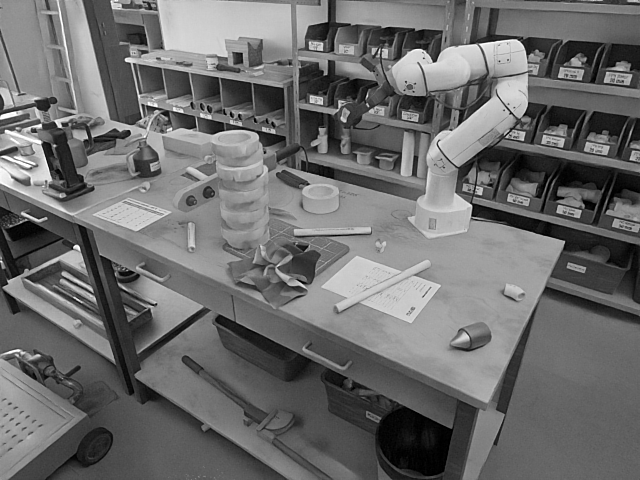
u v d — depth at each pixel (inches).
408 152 102.85
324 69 120.87
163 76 135.22
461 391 34.92
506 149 103.80
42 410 66.17
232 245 51.84
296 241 52.82
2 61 167.02
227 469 66.06
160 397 76.85
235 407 66.80
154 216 58.21
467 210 53.74
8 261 95.93
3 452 60.62
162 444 69.49
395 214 58.42
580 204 87.44
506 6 78.56
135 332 80.17
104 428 67.44
